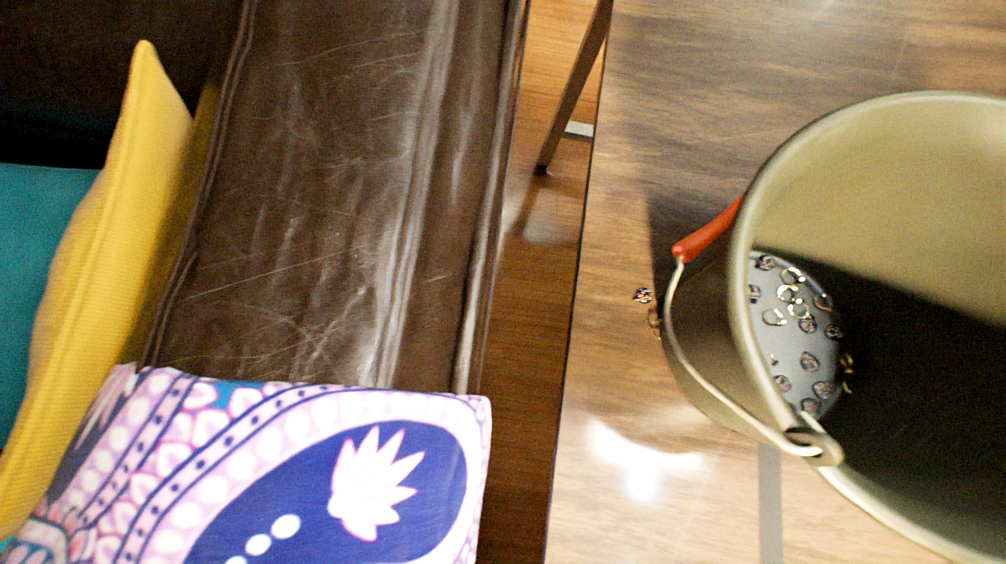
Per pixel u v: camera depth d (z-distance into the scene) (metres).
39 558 0.378
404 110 0.448
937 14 0.700
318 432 0.364
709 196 0.615
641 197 0.607
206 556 0.341
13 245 0.750
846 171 0.443
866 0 0.697
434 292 0.446
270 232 0.411
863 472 0.428
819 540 0.538
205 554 0.341
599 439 0.537
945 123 0.395
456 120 0.483
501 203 0.521
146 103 0.477
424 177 0.447
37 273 0.747
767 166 0.361
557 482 0.524
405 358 0.422
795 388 0.565
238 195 0.416
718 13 0.675
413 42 0.465
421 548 0.396
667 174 0.617
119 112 0.701
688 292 0.488
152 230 0.476
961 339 0.485
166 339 0.387
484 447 0.467
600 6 0.838
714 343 0.420
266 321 0.394
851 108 0.376
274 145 0.429
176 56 0.673
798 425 0.321
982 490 0.389
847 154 0.412
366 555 0.365
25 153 0.879
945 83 0.678
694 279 0.483
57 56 0.670
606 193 0.603
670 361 0.545
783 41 0.674
